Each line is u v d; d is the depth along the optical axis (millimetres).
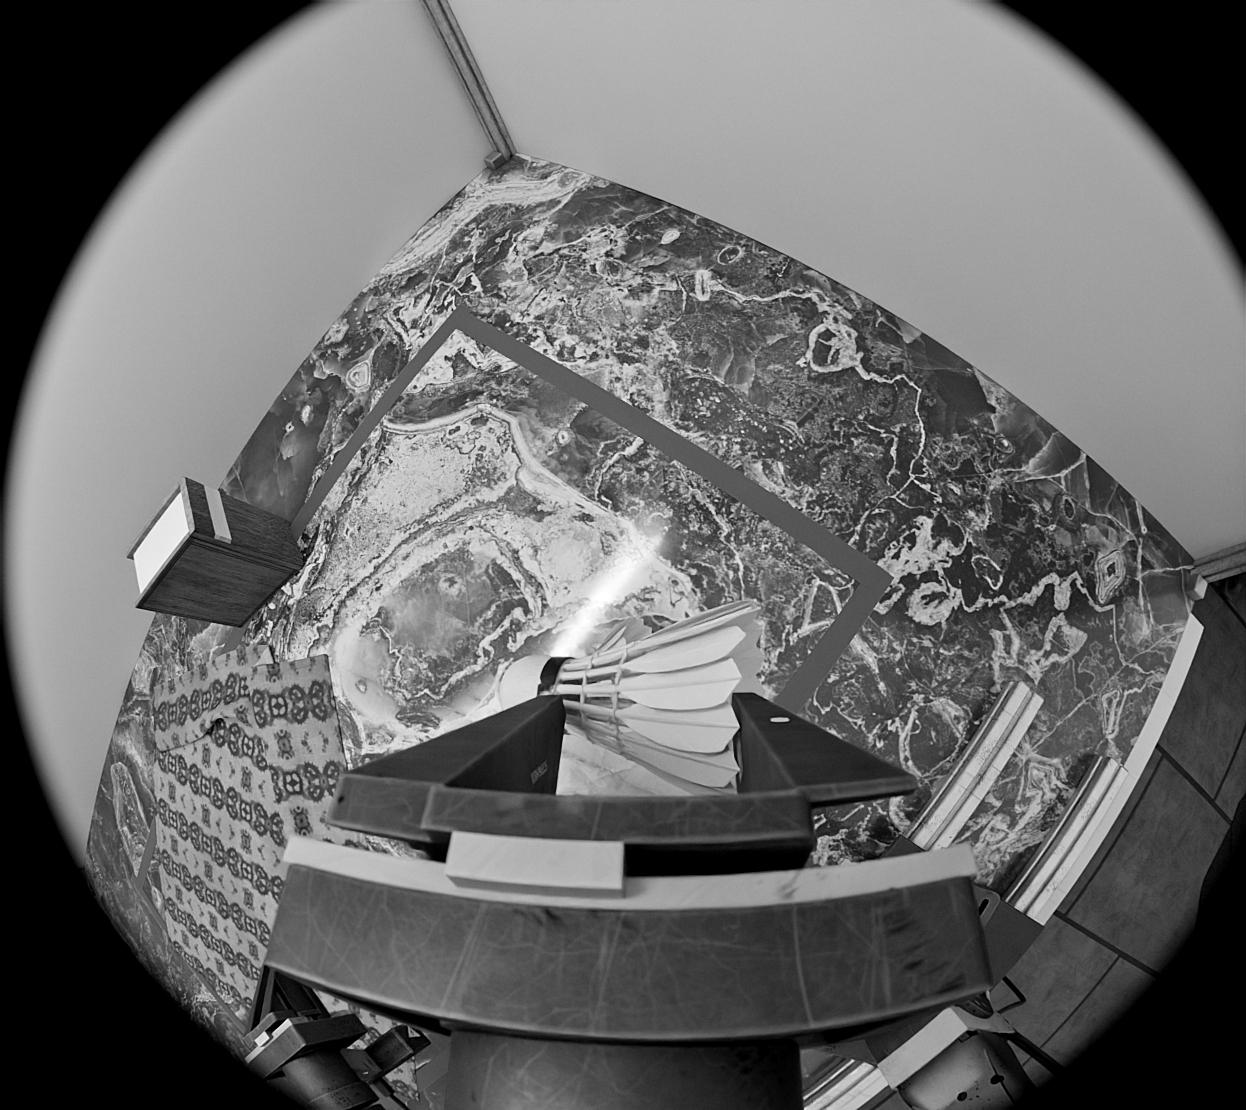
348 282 574
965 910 59
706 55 326
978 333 435
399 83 421
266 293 483
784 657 454
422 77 436
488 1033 56
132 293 331
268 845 477
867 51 247
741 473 488
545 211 582
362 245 553
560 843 68
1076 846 354
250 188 377
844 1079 336
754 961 58
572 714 194
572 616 483
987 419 468
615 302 540
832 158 366
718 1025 51
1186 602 401
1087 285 296
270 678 502
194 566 407
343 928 59
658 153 486
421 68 425
